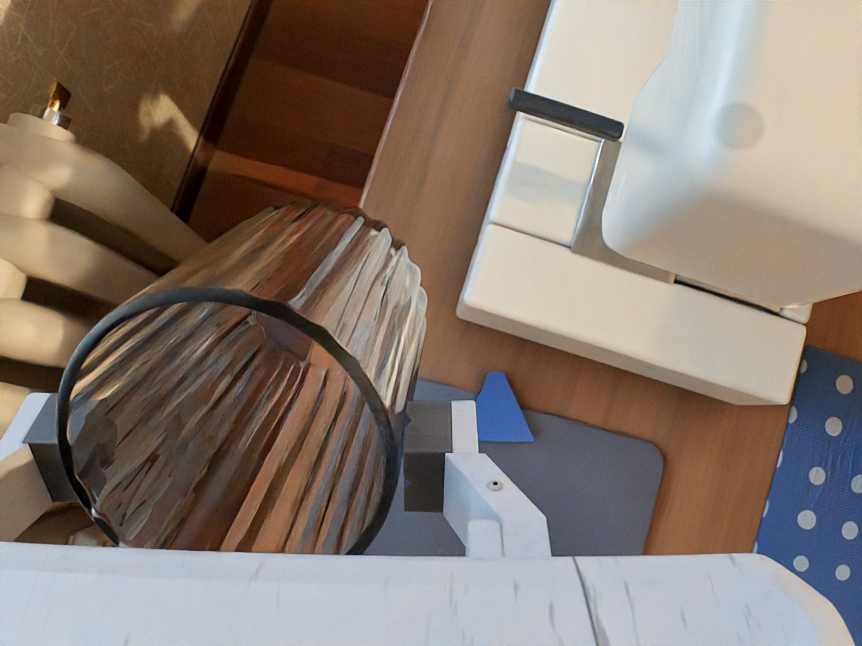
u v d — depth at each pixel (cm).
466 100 47.2
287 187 121.5
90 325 59.5
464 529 14.9
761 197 21.1
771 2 21.0
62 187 52.3
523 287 38.8
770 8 21.0
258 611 10.7
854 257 22.6
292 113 122.9
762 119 20.6
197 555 11.6
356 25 125.2
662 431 45.3
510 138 44.3
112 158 90.1
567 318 38.8
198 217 120.3
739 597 10.9
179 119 106.7
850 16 21.1
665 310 39.0
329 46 124.5
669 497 44.9
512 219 39.2
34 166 51.2
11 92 65.7
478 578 11.3
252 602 10.8
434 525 43.9
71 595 10.8
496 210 39.3
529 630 10.6
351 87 123.9
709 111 21.0
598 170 39.6
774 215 21.6
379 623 10.6
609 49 40.6
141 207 59.3
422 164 46.6
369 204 46.2
